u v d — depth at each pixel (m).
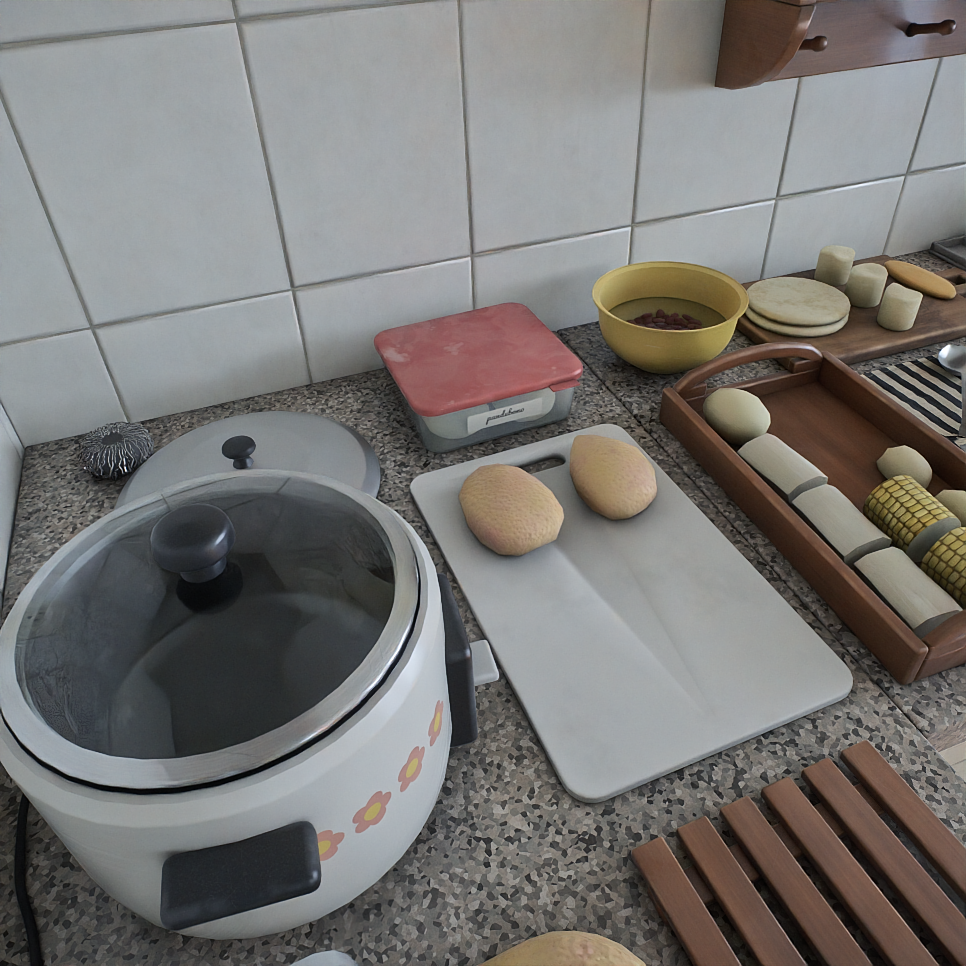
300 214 0.800
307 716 0.367
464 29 0.751
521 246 0.910
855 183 1.022
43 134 0.683
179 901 0.343
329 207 0.806
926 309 0.958
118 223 0.746
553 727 0.545
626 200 0.919
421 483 0.754
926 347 0.925
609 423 0.832
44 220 0.723
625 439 0.795
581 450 0.725
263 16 0.689
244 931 0.423
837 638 0.608
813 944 0.428
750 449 0.727
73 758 0.355
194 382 0.868
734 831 0.478
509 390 0.772
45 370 0.804
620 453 0.706
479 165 0.834
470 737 0.515
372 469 0.765
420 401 0.762
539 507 0.659
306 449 0.758
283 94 0.730
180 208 0.758
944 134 1.023
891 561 0.609
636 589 0.640
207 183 0.753
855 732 0.543
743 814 0.484
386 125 0.778
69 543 0.466
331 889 0.423
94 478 0.793
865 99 0.950
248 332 0.856
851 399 0.821
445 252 0.880
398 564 0.440
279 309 0.852
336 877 0.418
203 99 0.710
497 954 0.445
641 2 0.792
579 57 0.803
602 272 0.967
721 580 0.644
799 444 0.780
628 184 0.908
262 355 0.877
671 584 0.643
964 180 1.082
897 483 0.657
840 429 0.796
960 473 0.709
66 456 0.824
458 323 0.878
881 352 0.904
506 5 0.751
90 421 0.853
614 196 0.911
